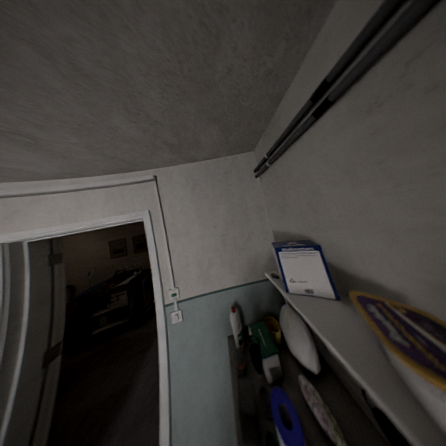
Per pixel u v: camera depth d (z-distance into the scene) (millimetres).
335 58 381
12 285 845
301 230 596
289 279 499
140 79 407
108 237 2747
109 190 889
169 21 329
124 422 1263
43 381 945
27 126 528
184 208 899
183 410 820
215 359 839
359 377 290
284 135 543
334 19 387
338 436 505
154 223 883
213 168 928
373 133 320
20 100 452
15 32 343
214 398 828
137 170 893
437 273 294
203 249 883
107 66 379
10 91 433
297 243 518
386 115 304
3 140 584
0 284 822
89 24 327
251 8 342
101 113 487
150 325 2096
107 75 395
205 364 836
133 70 388
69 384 1721
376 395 272
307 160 487
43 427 952
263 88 504
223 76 435
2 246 841
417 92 275
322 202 459
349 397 591
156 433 1151
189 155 824
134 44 350
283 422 538
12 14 325
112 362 1748
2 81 415
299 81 485
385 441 528
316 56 427
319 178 453
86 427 1341
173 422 816
